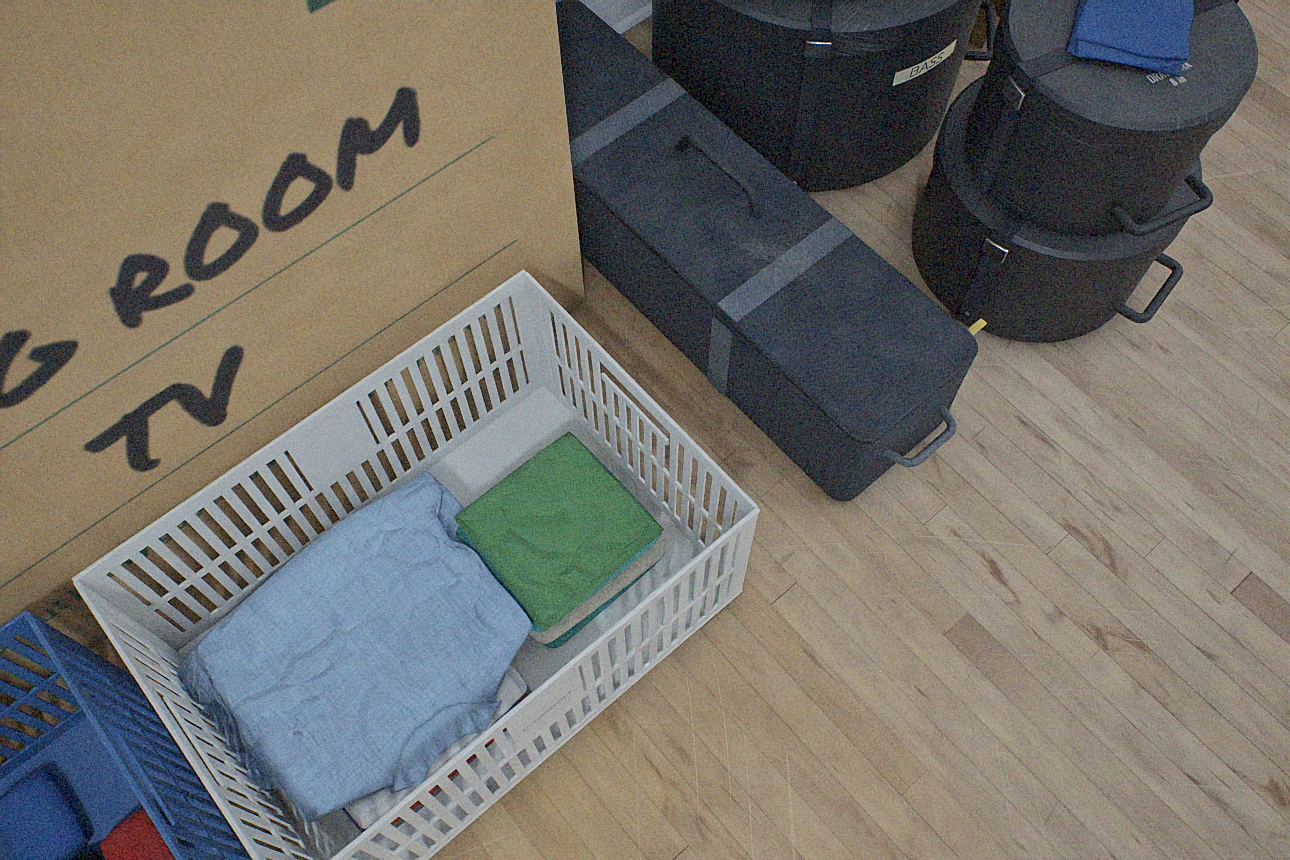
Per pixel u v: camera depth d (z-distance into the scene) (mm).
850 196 1668
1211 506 1433
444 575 1262
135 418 1118
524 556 1284
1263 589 1381
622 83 1527
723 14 1417
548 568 1280
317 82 974
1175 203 1389
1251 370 1525
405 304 1296
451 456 1469
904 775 1282
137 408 1110
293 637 1233
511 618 1246
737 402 1490
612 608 1372
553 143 1273
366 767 1189
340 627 1245
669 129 1488
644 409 1504
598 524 1305
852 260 1387
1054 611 1370
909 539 1415
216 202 992
